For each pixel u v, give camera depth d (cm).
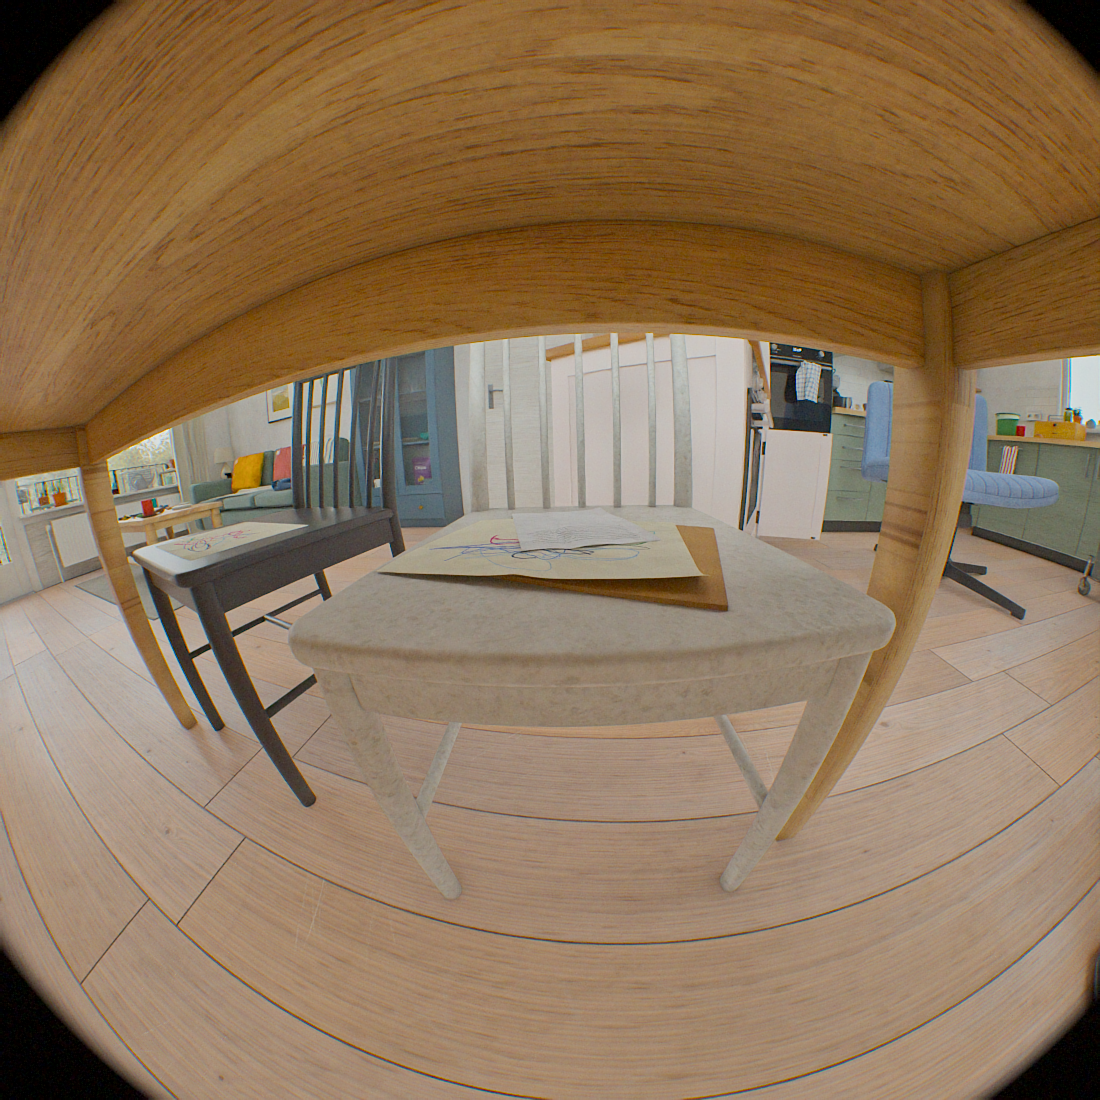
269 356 20.2
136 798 23.4
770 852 31.3
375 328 19.3
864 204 10.1
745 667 15.1
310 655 15.2
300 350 20.0
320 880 26.0
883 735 45.1
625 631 17.0
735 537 34.5
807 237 14.8
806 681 18.1
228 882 20.2
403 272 18.0
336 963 16.4
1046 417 113.4
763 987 14.9
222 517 202.7
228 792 33.7
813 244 15.1
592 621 18.2
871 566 133.3
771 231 15.2
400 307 18.8
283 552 38.3
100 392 18.7
